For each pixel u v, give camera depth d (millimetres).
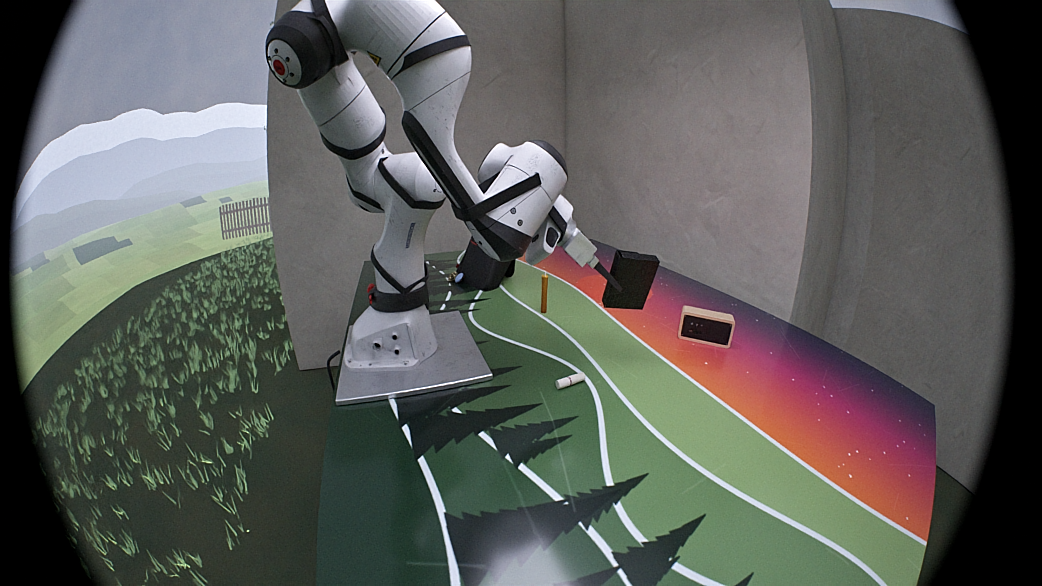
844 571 118
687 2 1102
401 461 417
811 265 967
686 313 733
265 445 1252
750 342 701
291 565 719
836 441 322
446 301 996
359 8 268
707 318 704
